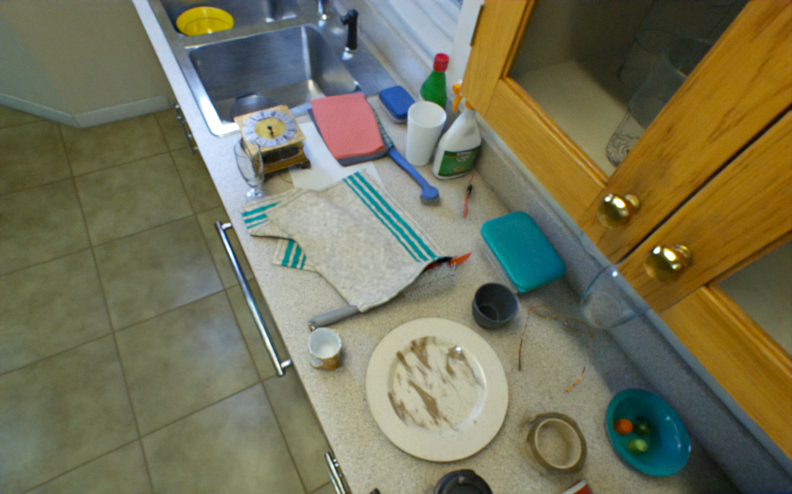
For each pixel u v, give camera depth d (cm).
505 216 97.6
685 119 33.9
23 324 172.9
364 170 109.6
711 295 37.7
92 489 147.0
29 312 175.6
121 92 223.7
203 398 165.2
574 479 77.5
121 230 199.1
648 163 37.9
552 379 86.7
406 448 74.9
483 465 77.2
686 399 81.6
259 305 187.0
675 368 81.1
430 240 100.6
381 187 107.3
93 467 150.2
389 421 77.0
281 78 150.3
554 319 93.8
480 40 50.7
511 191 104.5
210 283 190.0
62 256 189.8
